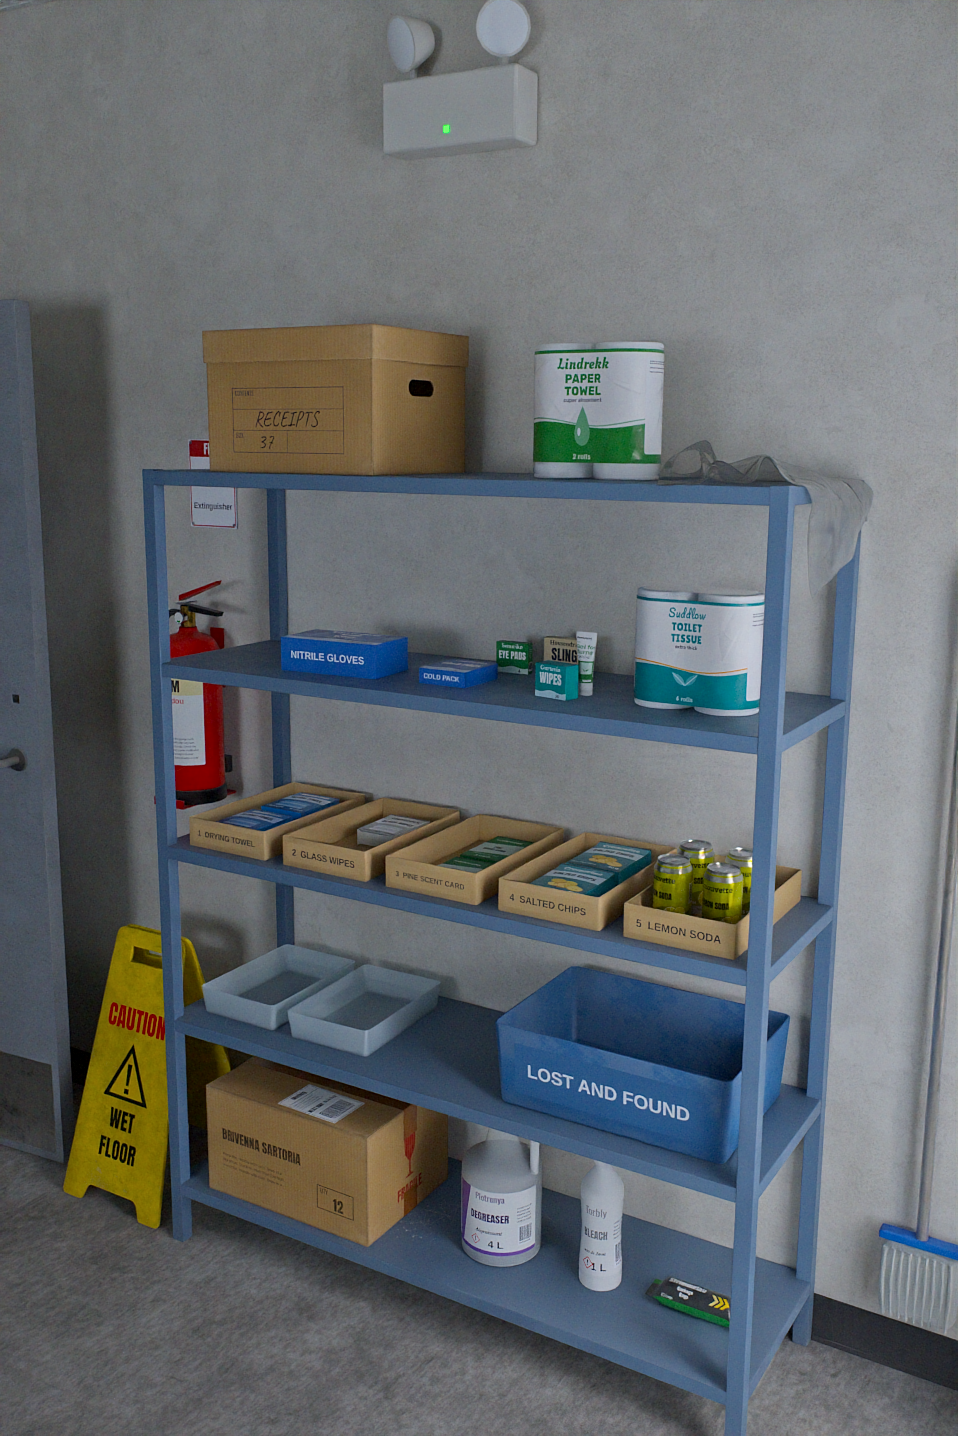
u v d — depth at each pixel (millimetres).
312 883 2573
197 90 2906
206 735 3029
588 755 2679
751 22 2287
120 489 3213
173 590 3179
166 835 2752
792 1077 2566
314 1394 2469
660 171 2411
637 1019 2661
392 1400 2456
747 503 2012
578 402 2251
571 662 2545
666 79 2378
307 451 2431
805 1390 2491
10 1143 3296
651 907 2365
